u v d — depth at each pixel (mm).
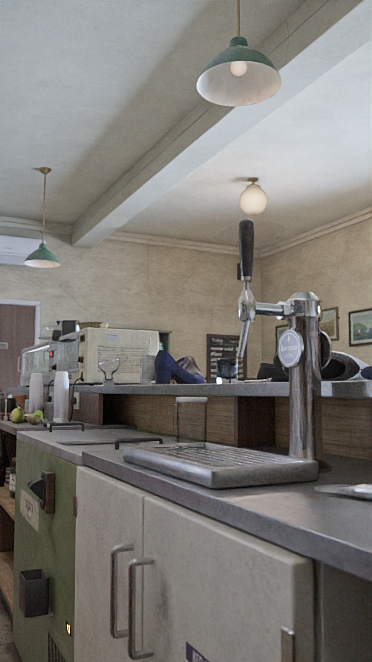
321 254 6574
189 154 3969
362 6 2403
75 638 1404
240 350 1096
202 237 7031
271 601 676
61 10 2794
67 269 6507
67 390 2740
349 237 6162
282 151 4479
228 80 2065
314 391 1132
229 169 4855
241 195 5017
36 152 4505
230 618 757
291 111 3828
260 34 2988
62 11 2802
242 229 1117
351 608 671
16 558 2280
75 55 3183
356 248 6057
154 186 4599
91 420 2660
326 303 6459
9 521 3273
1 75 3383
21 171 4899
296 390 1139
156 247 7034
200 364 7174
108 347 2855
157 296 6986
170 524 938
